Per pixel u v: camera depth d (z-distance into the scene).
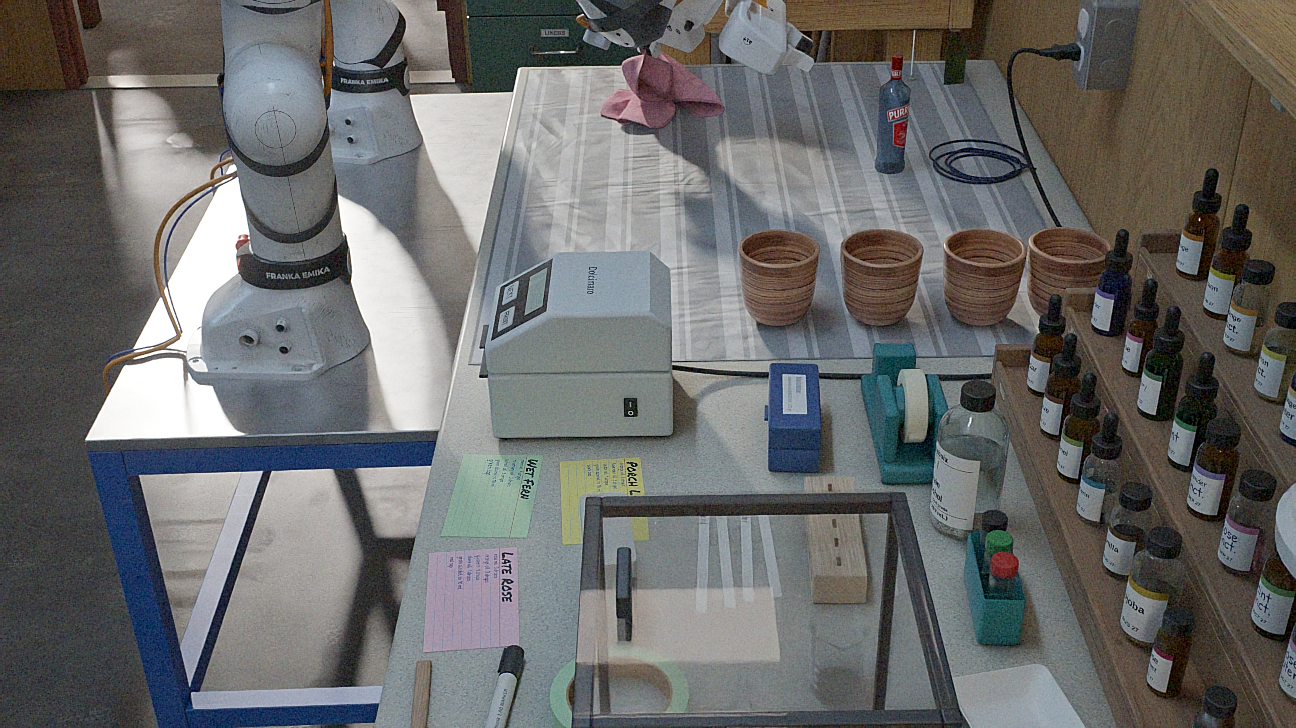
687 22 1.850
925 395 1.338
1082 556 1.222
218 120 4.218
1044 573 1.251
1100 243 1.598
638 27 1.720
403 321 1.914
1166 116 1.551
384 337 1.879
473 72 3.978
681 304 1.662
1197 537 1.141
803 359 1.556
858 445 1.419
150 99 4.369
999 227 1.817
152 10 5.100
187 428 1.706
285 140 1.603
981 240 1.621
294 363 1.808
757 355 1.564
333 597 2.417
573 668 1.133
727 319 1.631
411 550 2.520
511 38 3.930
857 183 1.935
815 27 2.360
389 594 2.421
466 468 1.395
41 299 3.312
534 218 1.859
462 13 4.335
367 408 1.737
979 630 1.168
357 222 2.170
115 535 1.758
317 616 2.377
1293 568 0.797
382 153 2.364
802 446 1.365
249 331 1.778
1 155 4.024
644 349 1.379
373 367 1.817
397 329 1.896
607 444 1.427
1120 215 1.711
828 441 1.426
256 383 1.789
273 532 2.568
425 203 2.223
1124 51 1.660
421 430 1.697
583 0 1.718
